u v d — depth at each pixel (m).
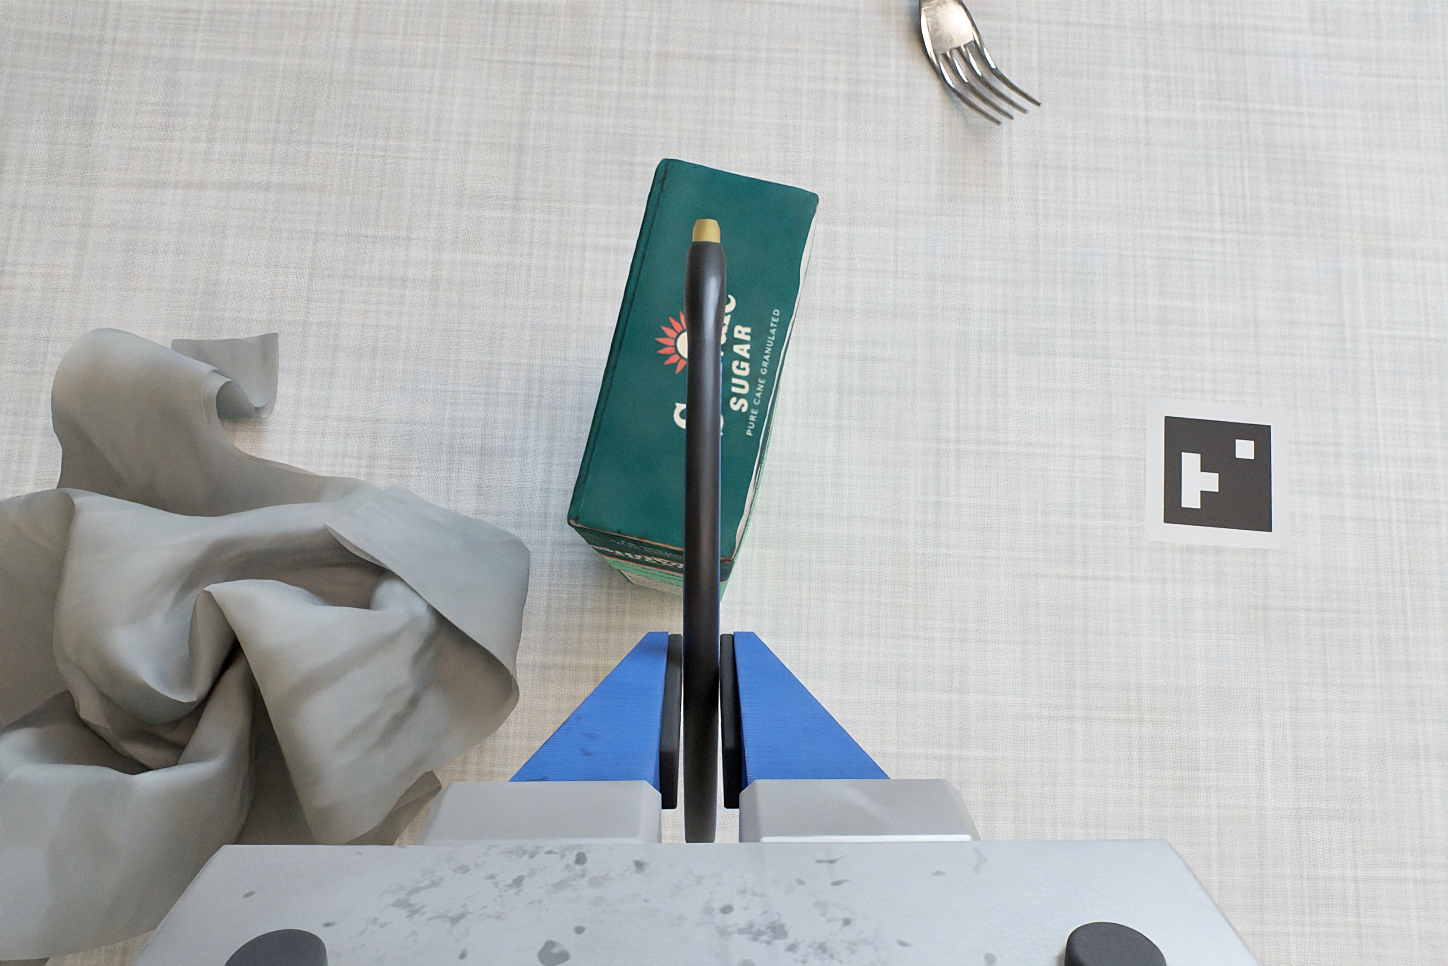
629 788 0.091
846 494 0.395
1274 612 0.393
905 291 0.410
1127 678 0.387
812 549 0.391
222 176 0.408
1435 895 0.377
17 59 0.413
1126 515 0.398
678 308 0.221
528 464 0.392
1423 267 0.421
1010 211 0.418
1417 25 0.441
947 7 0.423
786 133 0.420
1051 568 0.393
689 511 0.131
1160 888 0.070
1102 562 0.394
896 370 0.404
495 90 0.419
